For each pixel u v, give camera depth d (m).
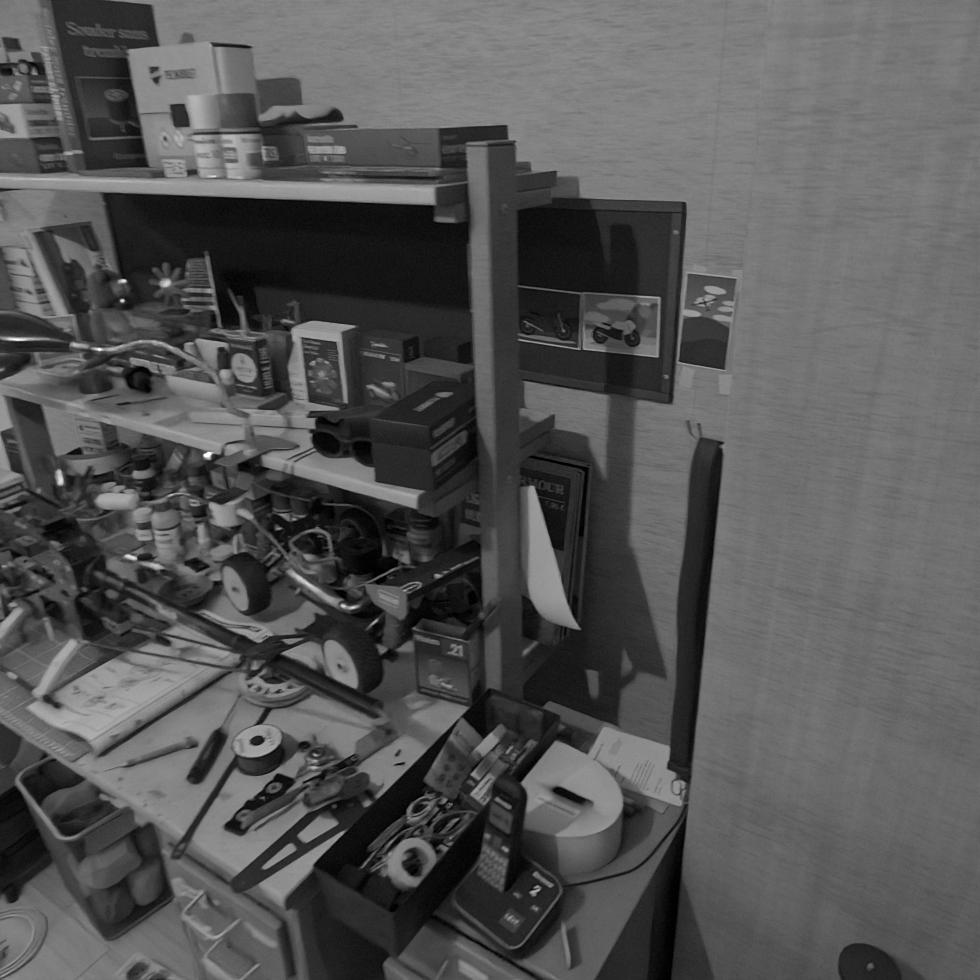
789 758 0.933
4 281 1.709
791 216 0.723
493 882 0.988
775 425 0.800
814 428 0.780
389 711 1.252
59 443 2.365
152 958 1.695
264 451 1.152
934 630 0.785
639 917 1.024
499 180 0.958
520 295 1.323
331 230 1.494
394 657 1.255
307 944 1.034
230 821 1.053
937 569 0.763
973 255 0.657
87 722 1.206
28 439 1.822
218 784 1.121
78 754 1.180
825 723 0.890
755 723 0.941
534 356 1.352
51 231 1.671
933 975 0.930
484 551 1.158
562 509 1.334
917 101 0.641
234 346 1.302
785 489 0.818
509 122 1.234
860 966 0.896
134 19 1.381
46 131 1.403
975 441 0.706
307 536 1.500
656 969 1.173
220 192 1.104
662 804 1.139
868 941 0.964
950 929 0.895
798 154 0.702
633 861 1.055
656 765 1.205
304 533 1.452
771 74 0.691
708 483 0.863
